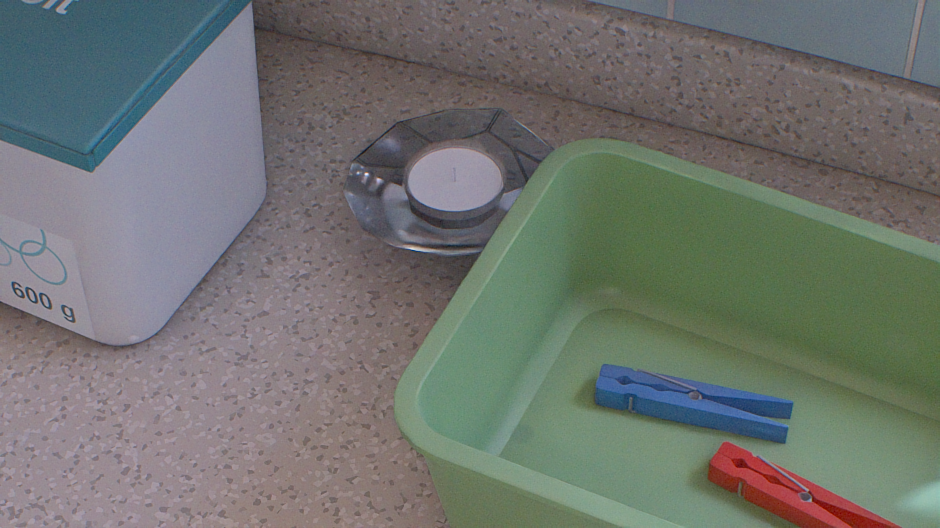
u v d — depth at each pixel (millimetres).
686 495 640
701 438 654
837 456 647
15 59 611
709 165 741
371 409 674
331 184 743
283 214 734
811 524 625
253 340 696
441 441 575
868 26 681
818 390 665
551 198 646
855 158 727
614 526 556
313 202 737
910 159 715
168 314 695
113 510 652
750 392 653
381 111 768
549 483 564
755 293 663
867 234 620
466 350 615
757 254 650
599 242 679
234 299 708
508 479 566
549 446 655
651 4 716
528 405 666
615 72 742
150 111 617
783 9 692
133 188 630
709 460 648
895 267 624
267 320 701
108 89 599
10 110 596
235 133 682
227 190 697
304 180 745
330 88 778
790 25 697
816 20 690
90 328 681
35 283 677
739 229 646
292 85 780
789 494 626
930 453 646
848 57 698
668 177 645
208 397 680
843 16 683
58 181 615
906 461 644
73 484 660
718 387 655
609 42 730
